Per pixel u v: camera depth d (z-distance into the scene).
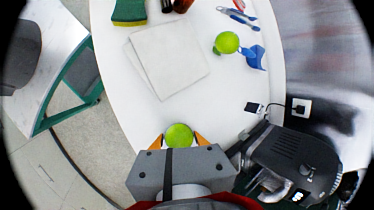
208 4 0.227
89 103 0.628
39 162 0.269
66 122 0.664
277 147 0.256
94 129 0.826
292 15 0.213
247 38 0.313
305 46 0.225
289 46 0.282
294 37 0.248
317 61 0.204
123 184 1.008
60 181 0.383
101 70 0.153
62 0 0.375
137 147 0.203
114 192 0.949
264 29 0.337
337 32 0.103
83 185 0.623
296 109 0.312
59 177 0.396
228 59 0.281
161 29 0.180
